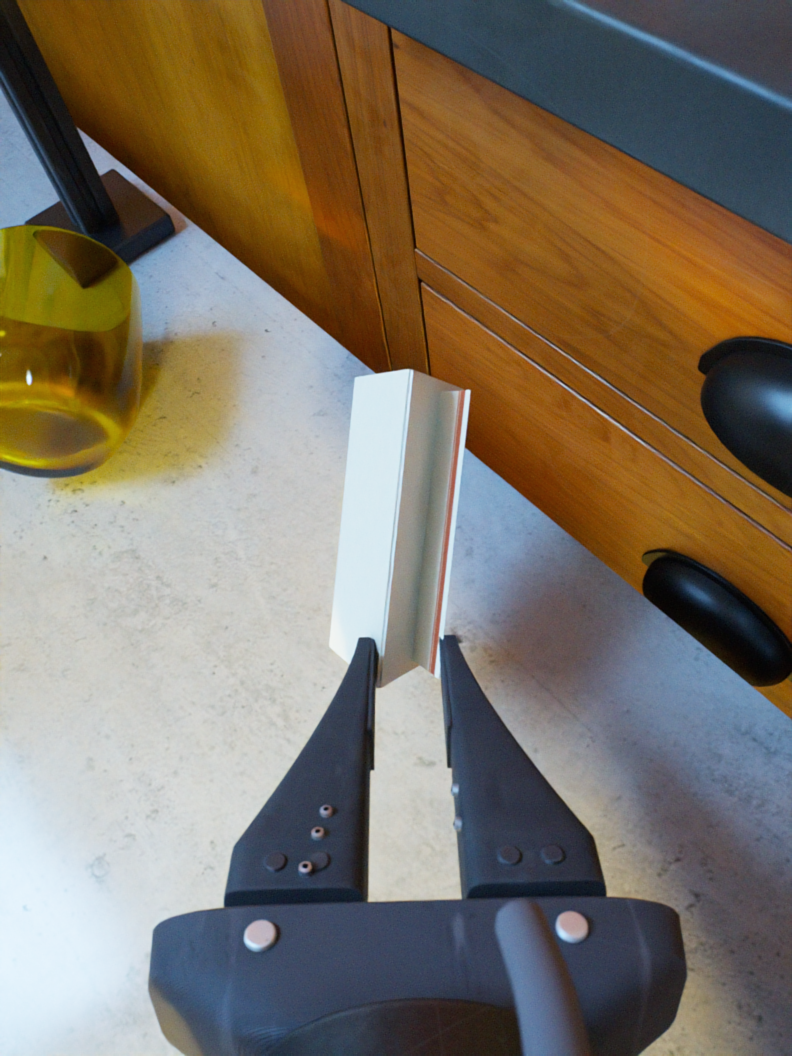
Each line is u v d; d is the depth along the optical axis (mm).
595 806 293
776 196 232
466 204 392
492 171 361
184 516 370
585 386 414
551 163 330
